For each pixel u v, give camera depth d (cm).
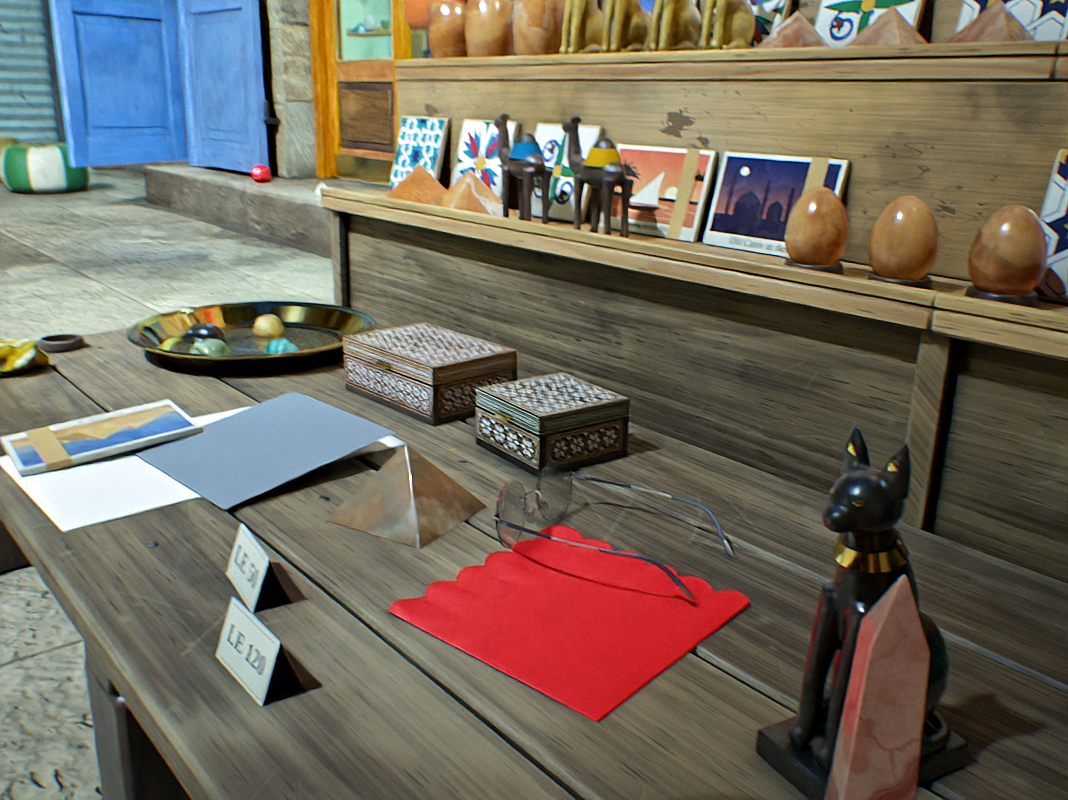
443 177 144.4
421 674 53.0
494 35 134.6
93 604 59.5
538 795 44.0
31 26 650.5
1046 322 67.2
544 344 115.4
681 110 106.8
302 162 430.2
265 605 59.8
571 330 111.1
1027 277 71.7
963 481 77.2
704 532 71.4
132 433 85.2
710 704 51.0
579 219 107.2
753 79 98.9
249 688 51.1
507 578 63.3
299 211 359.5
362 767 45.6
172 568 64.2
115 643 55.3
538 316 115.4
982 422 75.1
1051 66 76.9
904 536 71.4
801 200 84.2
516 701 50.9
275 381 106.3
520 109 127.9
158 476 79.2
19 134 662.0
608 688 51.8
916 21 95.9
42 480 77.9
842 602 43.0
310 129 428.8
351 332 125.3
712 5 104.4
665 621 58.6
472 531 70.7
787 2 107.4
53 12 423.2
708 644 56.6
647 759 46.6
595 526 72.0
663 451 87.7
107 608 59.1
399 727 48.5
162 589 61.5
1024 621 60.0
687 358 97.9
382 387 98.3
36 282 285.6
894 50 86.6
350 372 102.5
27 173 512.4
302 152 429.1
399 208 129.7
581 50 123.5
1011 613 60.9
